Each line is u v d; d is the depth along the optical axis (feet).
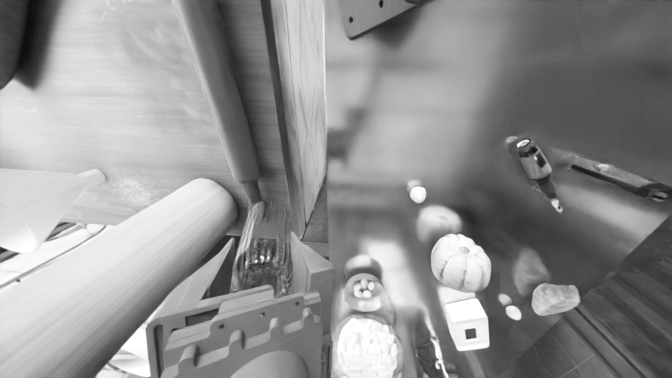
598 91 0.739
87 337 0.508
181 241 0.785
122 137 0.993
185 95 0.861
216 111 0.734
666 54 0.670
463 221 1.083
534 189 0.953
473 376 1.997
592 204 0.963
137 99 0.890
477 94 0.781
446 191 1.003
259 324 0.307
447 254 0.973
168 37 0.759
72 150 1.061
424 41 0.715
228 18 0.712
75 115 0.958
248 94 0.834
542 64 0.715
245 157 0.848
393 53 0.741
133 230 0.689
